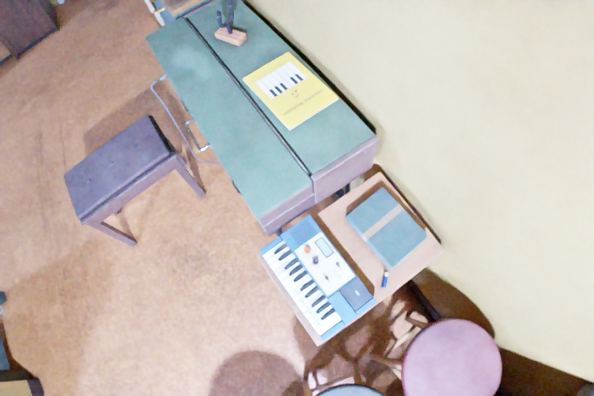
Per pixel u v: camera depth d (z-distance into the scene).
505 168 0.620
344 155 0.943
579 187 0.469
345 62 0.949
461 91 0.612
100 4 2.770
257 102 1.033
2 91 2.461
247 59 1.107
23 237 1.887
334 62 1.008
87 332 1.645
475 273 0.969
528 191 0.591
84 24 2.669
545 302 0.707
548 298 0.689
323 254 0.980
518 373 1.026
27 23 2.420
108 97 2.260
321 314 0.926
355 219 1.027
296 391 1.499
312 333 0.949
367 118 1.046
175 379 1.542
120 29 2.562
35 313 1.695
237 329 1.625
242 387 1.517
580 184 0.465
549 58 0.399
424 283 1.439
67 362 1.584
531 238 0.651
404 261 1.008
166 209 1.889
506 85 0.503
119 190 1.391
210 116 1.026
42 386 1.531
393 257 0.976
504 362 1.092
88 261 1.800
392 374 1.498
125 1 2.731
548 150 0.495
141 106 2.193
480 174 0.705
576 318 0.621
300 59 1.090
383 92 0.872
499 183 0.661
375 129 1.042
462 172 0.763
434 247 1.017
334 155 0.946
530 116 0.493
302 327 1.612
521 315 0.837
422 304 1.607
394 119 0.906
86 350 1.608
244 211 1.854
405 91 0.781
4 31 2.317
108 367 1.571
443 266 1.160
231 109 1.030
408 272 0.995
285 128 0.989
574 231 0.524
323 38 0.971
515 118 0.526
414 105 0.783
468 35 0.510
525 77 0.458
